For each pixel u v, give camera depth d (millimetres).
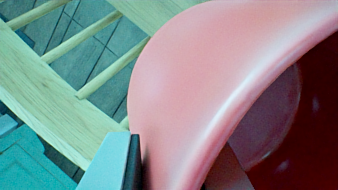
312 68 178
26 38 1682
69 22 1562
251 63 77
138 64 157
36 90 527
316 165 175
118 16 672
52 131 498
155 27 530
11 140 1746
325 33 74
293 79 184
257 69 75
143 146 109
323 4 80
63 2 644
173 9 509
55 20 1587
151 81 123
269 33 82
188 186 76
